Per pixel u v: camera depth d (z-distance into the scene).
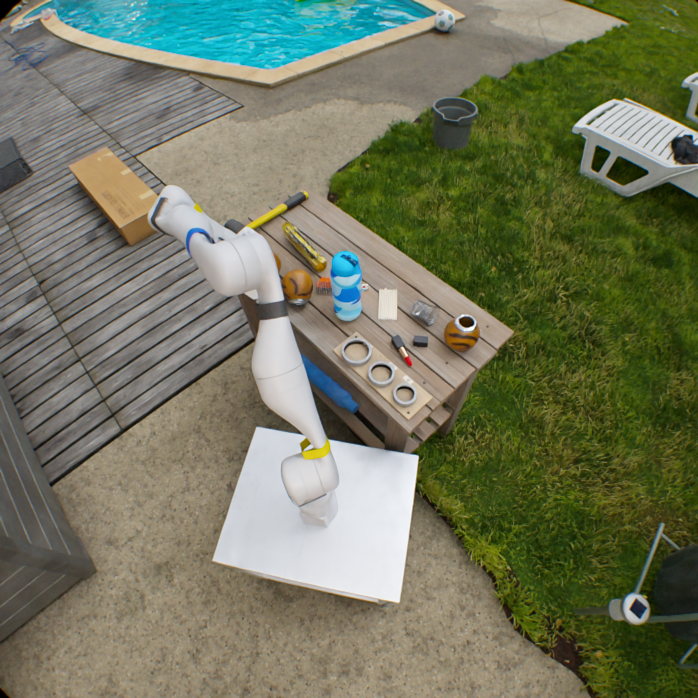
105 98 3.488
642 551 1.443
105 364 1.922
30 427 1.745
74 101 3.519
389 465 1.118
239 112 3.206
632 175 2.668
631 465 1.598
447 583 1.418
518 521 1.532
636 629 1.307
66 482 1.620
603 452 1.638
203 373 1.900
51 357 1.949
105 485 1.616
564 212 2.490
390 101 3.252
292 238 1.253
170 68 3.771
